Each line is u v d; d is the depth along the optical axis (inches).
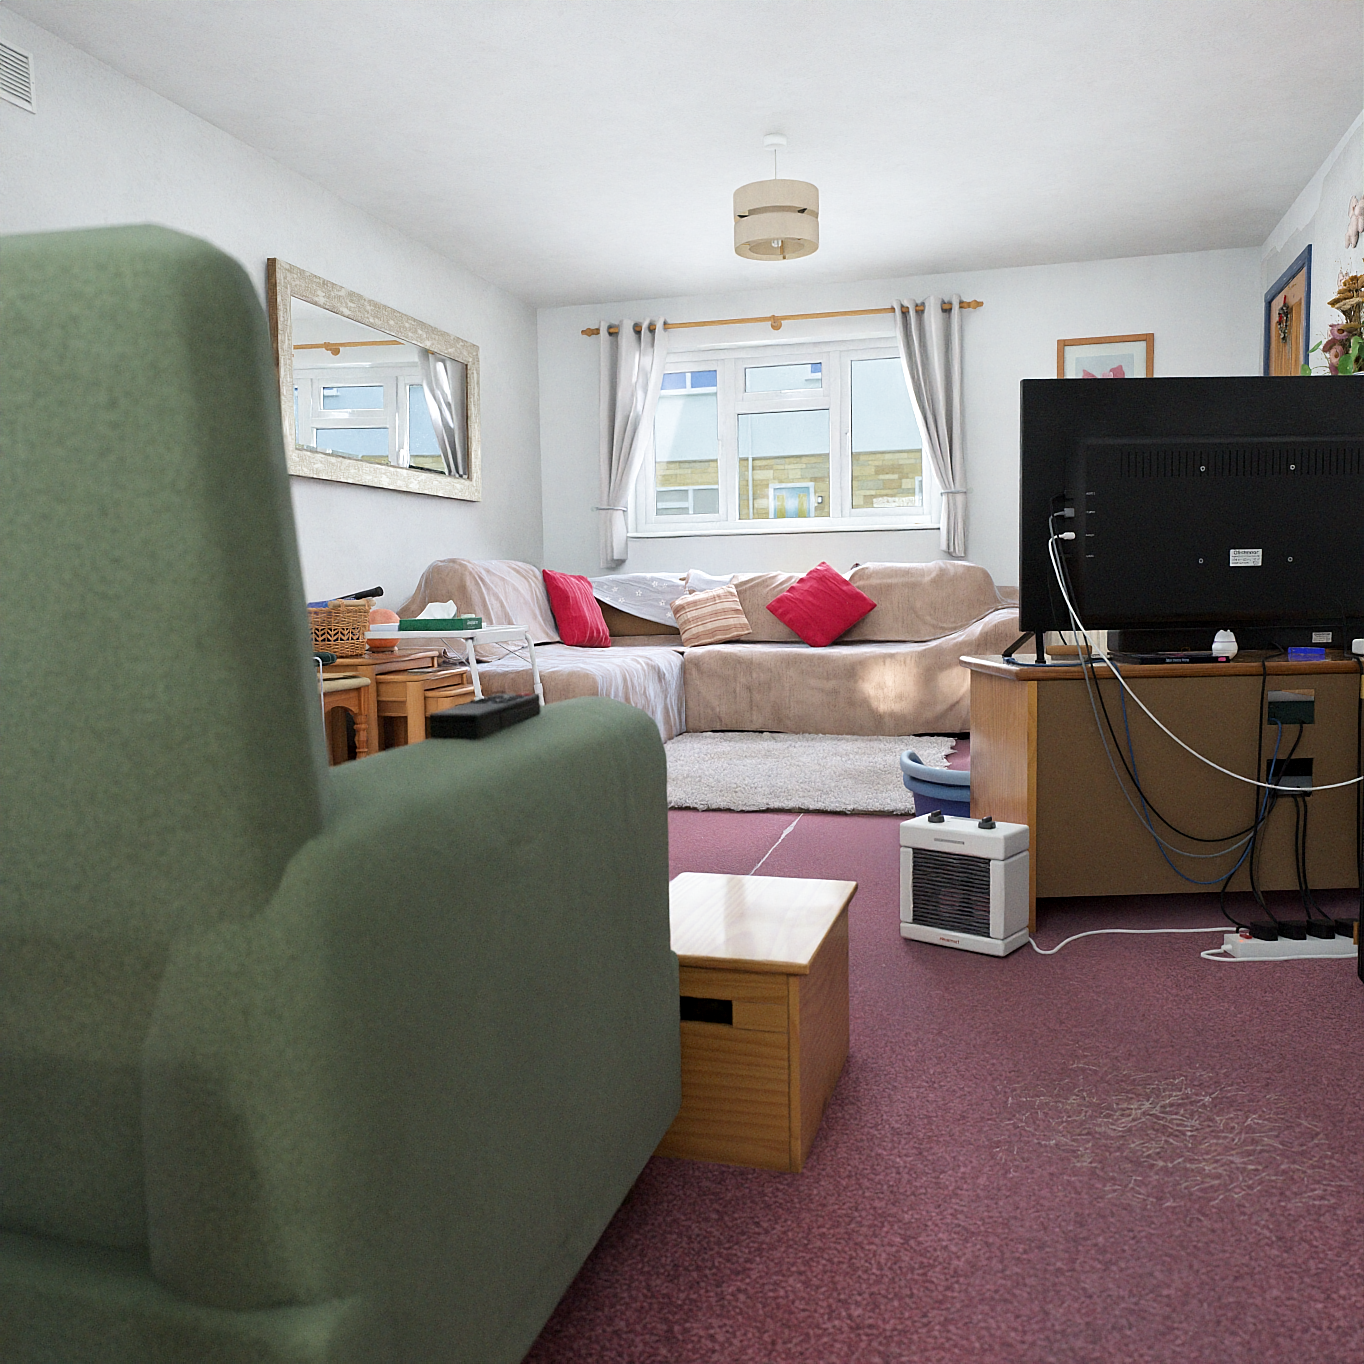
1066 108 156.89
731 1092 58.08
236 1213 27.81
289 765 27.44
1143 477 101.05
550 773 40.59
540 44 135.60
